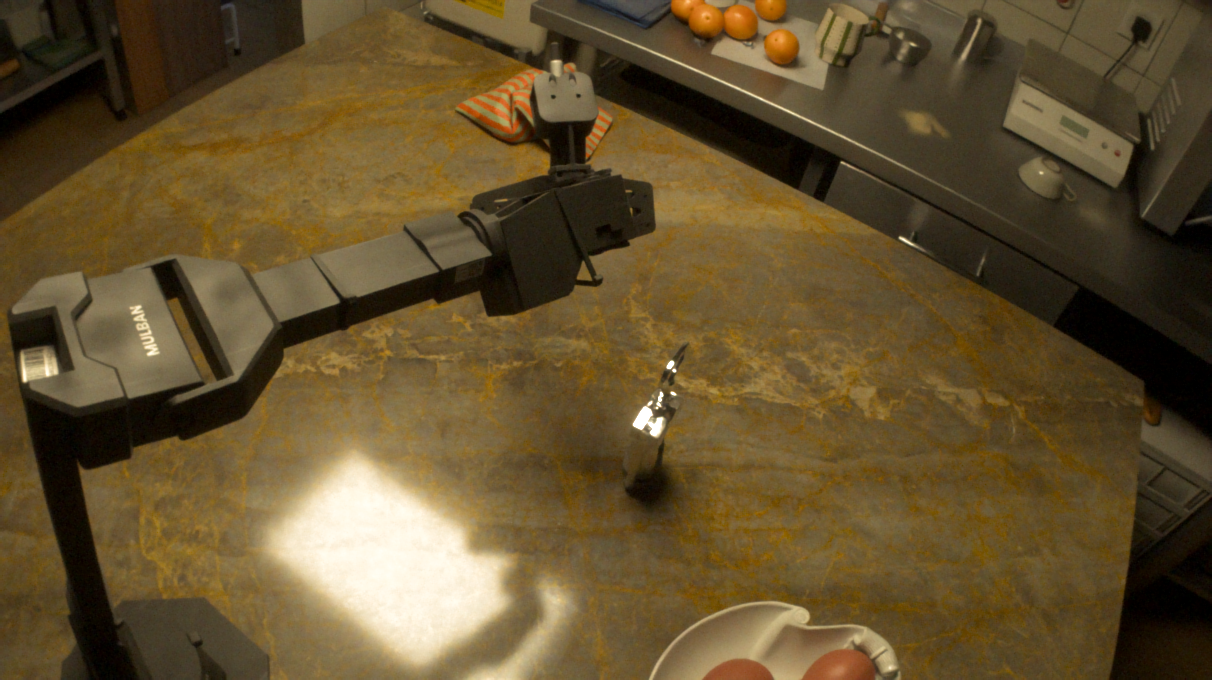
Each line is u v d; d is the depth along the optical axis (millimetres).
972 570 797
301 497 729
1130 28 1409
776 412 905
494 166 1128
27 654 554
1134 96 1445
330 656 630
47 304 308
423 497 756
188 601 623
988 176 1239
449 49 1342
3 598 580
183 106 2434
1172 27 1359
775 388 930
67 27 2071
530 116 1127
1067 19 1488
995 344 1055
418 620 670
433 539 727
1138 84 1480
